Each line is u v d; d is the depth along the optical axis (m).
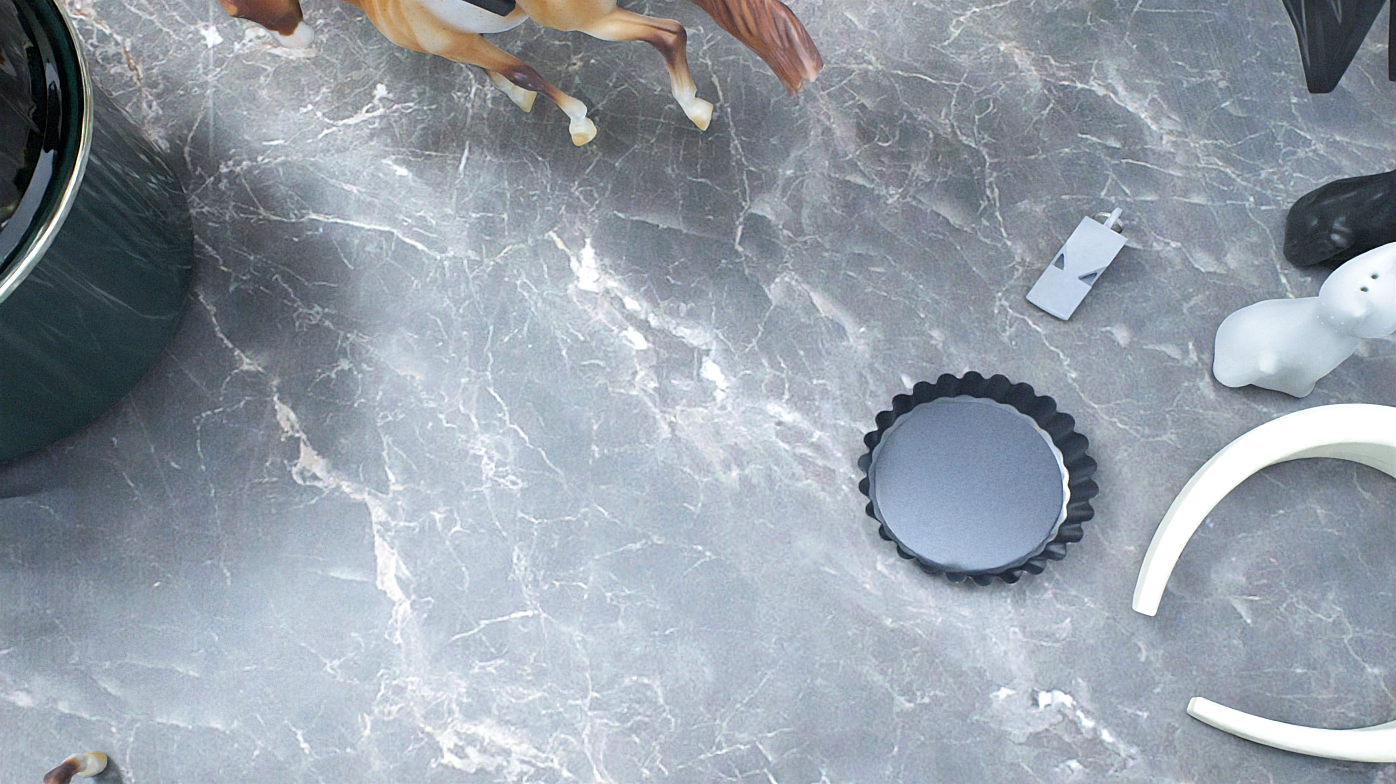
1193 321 0.616
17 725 0.557
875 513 0.587
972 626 0.575
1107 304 0.618
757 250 0.623
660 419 0.599
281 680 0.564
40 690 0.561
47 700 0.560
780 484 0.591
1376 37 0.660
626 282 0.617
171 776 0.552
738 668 0.568
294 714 0.560
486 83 0.645
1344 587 0.582
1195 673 0.571
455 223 0.624
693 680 0.566
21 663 0.564
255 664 0.565
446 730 0.559
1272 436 0.565
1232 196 0.634
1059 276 0.605
